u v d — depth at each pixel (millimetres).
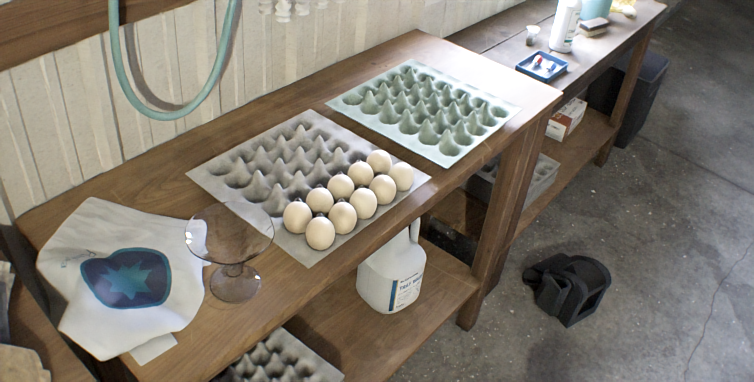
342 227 877
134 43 935
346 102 1208
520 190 1708
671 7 4526
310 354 1339
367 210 907
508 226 1786
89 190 939
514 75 1403
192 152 1048
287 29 1218
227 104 1184
